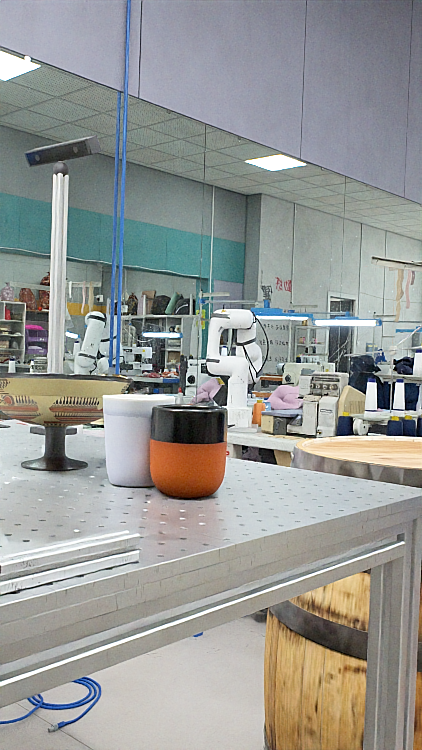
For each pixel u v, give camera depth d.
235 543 0.601
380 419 2.573
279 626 1.420
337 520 0.713
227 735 2.081
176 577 0.552
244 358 3.019
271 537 0.636
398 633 0.850
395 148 4.925
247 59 3.762
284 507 0.749
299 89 4.102
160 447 0.773
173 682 2.402
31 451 1.084
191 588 0.580
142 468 0.823
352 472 1.305
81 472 0.917
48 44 2.878
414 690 0.879
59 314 1.306
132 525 0.649
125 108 3.149
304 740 1.330
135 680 2.407
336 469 1.332
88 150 1.243
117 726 2.109
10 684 0.460
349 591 1.279
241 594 0.639
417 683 1.208
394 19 4.836
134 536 0.535
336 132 4.395
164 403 0.829
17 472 0.900
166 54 3.344
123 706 2.229
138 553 0.538
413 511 0.833
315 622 1.318
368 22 4.601
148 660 2.566
